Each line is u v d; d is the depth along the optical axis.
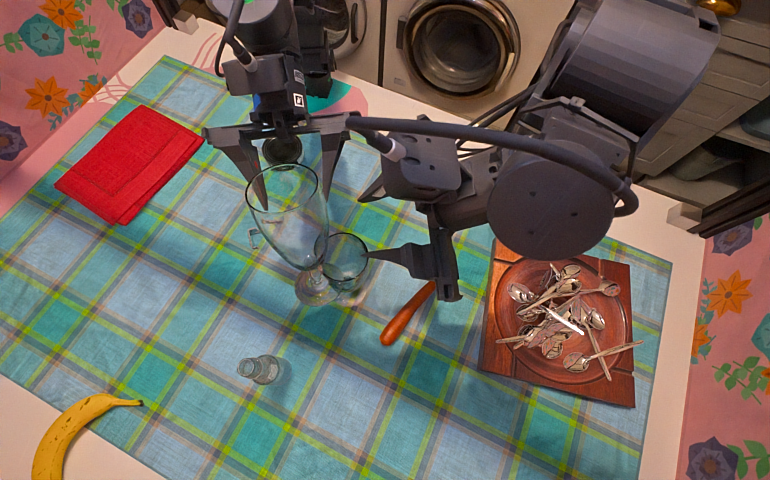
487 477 0.544
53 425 0.532
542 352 0.593
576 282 0.627
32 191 0.719
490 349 0.591
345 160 0.762
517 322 0.619
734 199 0.631
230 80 0.285
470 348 0.617
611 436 0.569
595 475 0.548
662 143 1.318
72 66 0.753
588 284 0.646
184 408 0.573
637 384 0.600
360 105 0.823
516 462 0.553
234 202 0.718
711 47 0.177
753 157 1.518
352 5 1.295
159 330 0.619
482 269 0.673
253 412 0.572
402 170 0.211
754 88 1.039
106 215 0.686
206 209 0.711
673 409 0.587
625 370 0.586
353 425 0.568
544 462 0.553
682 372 0.610
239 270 0.663
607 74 0.194
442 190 0.231
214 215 0.706
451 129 0.150
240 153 0.365
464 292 0.656
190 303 0.638
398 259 0.310
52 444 0.522
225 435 0.559
